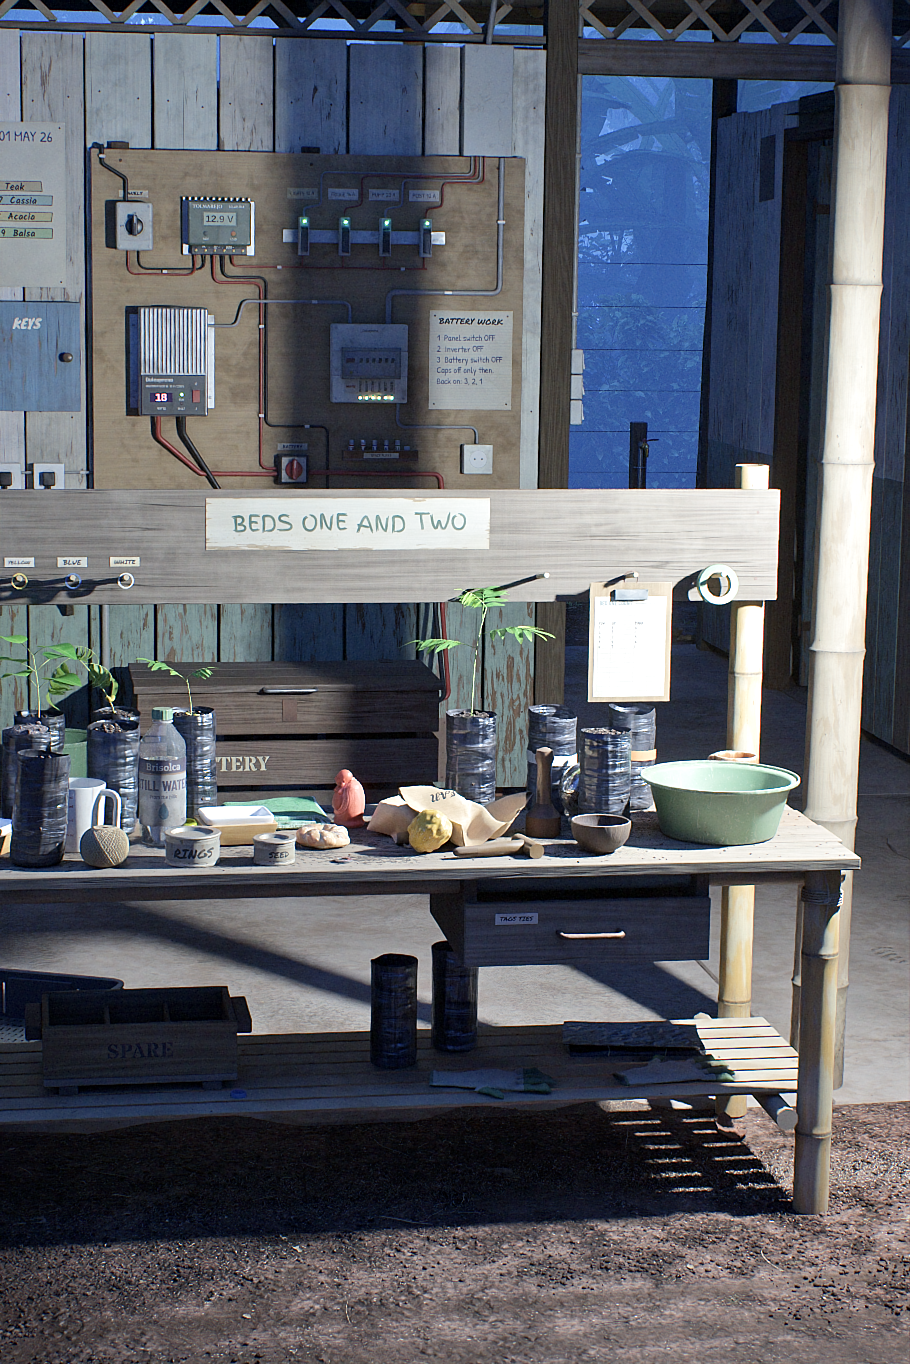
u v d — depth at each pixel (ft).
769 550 15.051
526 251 23.936
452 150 23.672
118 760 13.808
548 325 24.082
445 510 14.695
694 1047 14.648
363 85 23.445
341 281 23.556
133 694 23.234
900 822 24.199
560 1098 13.920
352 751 22.750
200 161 23.175
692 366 51.484
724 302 33.703
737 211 33.026
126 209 22.912
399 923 20.180
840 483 15.586
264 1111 13.634
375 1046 14.386
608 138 62.459
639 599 14.811
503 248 23.752
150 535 14.443
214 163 23.198
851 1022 17.676
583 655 34.495
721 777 14.553
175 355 23.113
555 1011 17.836
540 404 24.221
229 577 14.555
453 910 13.848
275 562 14.584
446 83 23.565
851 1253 13.500
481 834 13.795
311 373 23.647
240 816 13.700
